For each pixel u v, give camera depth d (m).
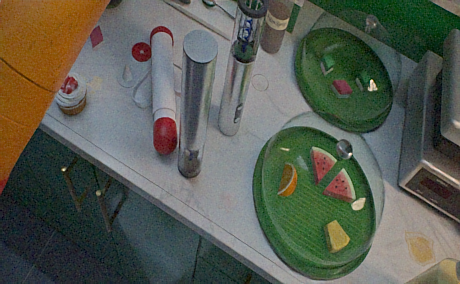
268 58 0.867
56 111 0.696
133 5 0.867
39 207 1.259
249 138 0.748
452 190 0.678
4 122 0.265
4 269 1.356
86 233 1.164
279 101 0.810
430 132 0.712
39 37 0.258
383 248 0.686
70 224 1.192
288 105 0.809
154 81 0.717
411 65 0.951
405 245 0.697
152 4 0.881
